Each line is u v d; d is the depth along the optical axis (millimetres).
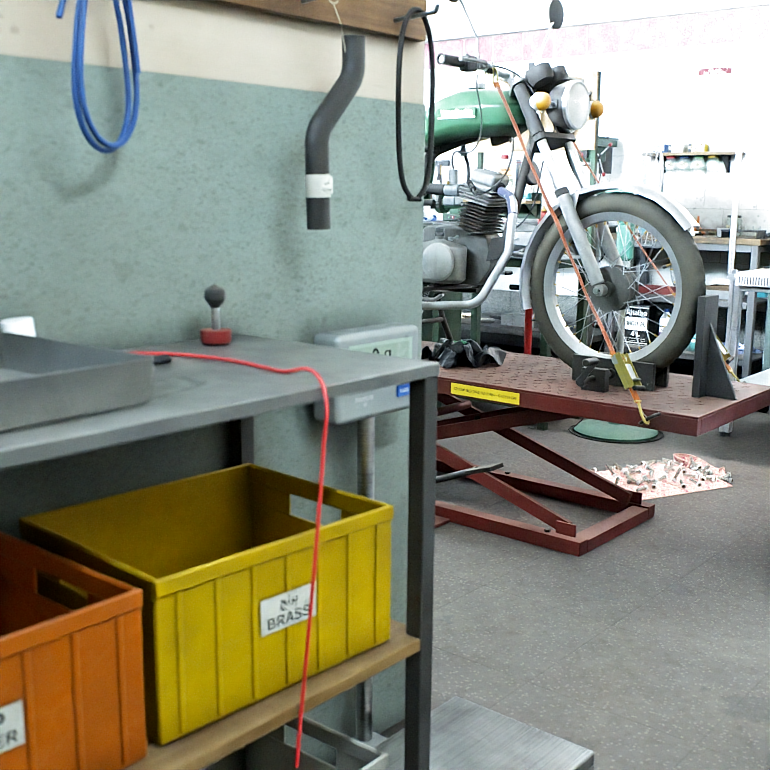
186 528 1460
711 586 2800
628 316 6212
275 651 1214
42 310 1318
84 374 979
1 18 1225
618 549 3088
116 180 1379
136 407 1037
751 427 4751
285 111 1604
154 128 1416
